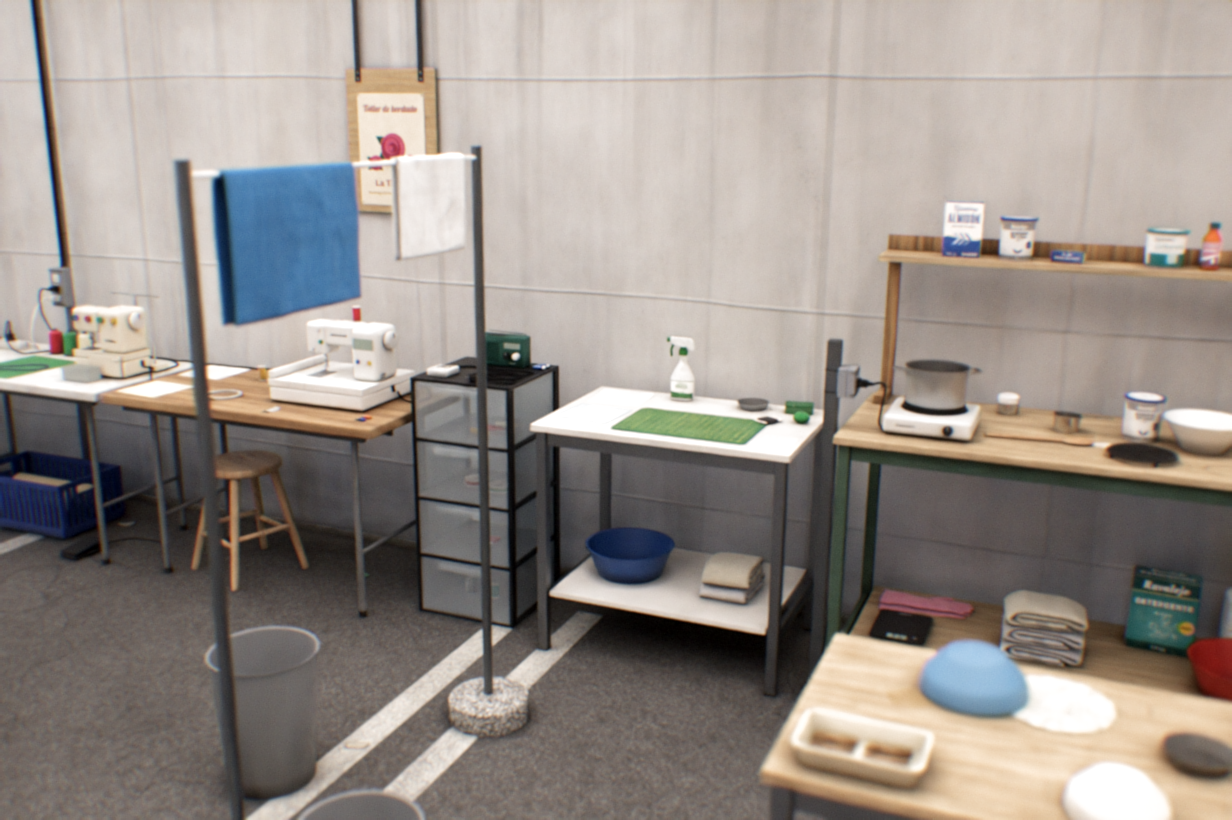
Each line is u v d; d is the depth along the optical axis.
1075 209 3.561
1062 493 3.774
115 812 3.004
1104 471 3.060
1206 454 3.178
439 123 4.335
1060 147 3.535
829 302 3.927
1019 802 1.739
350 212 2.557
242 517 4.666
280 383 4.178
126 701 3.564
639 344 4.235
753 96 3.858
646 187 4.082
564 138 4.158
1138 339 3.581
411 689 3.654
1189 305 3.503
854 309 3.901
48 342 5.387
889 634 3.578
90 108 4.964
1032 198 3.598
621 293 4.216
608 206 4.156
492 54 4.186
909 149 3.709
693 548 4.340
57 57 4.971
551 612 4.226
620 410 3.902
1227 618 3.412
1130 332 3.585
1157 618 3.495
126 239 5.055
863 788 1.771
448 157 2.922
